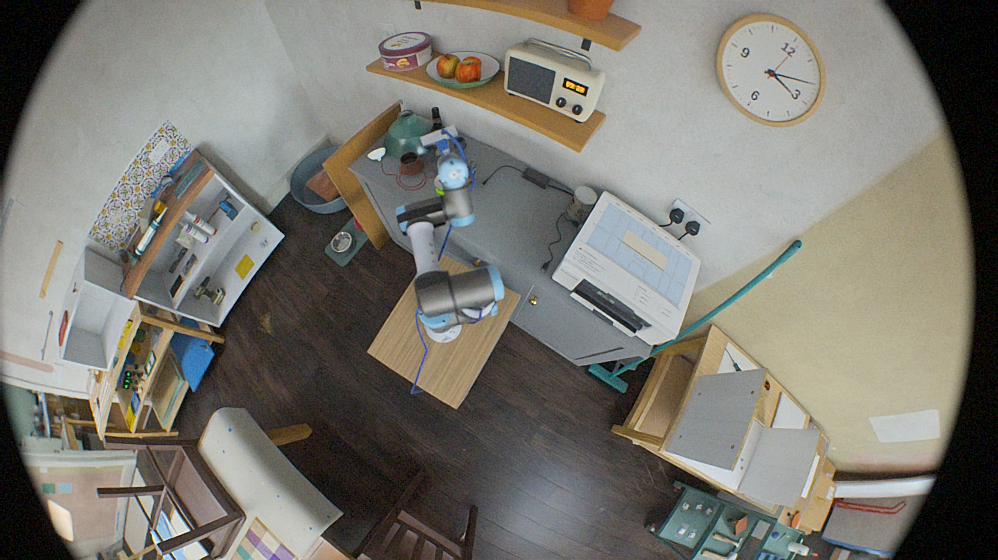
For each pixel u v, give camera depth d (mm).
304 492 777
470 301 565
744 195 569
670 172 706
